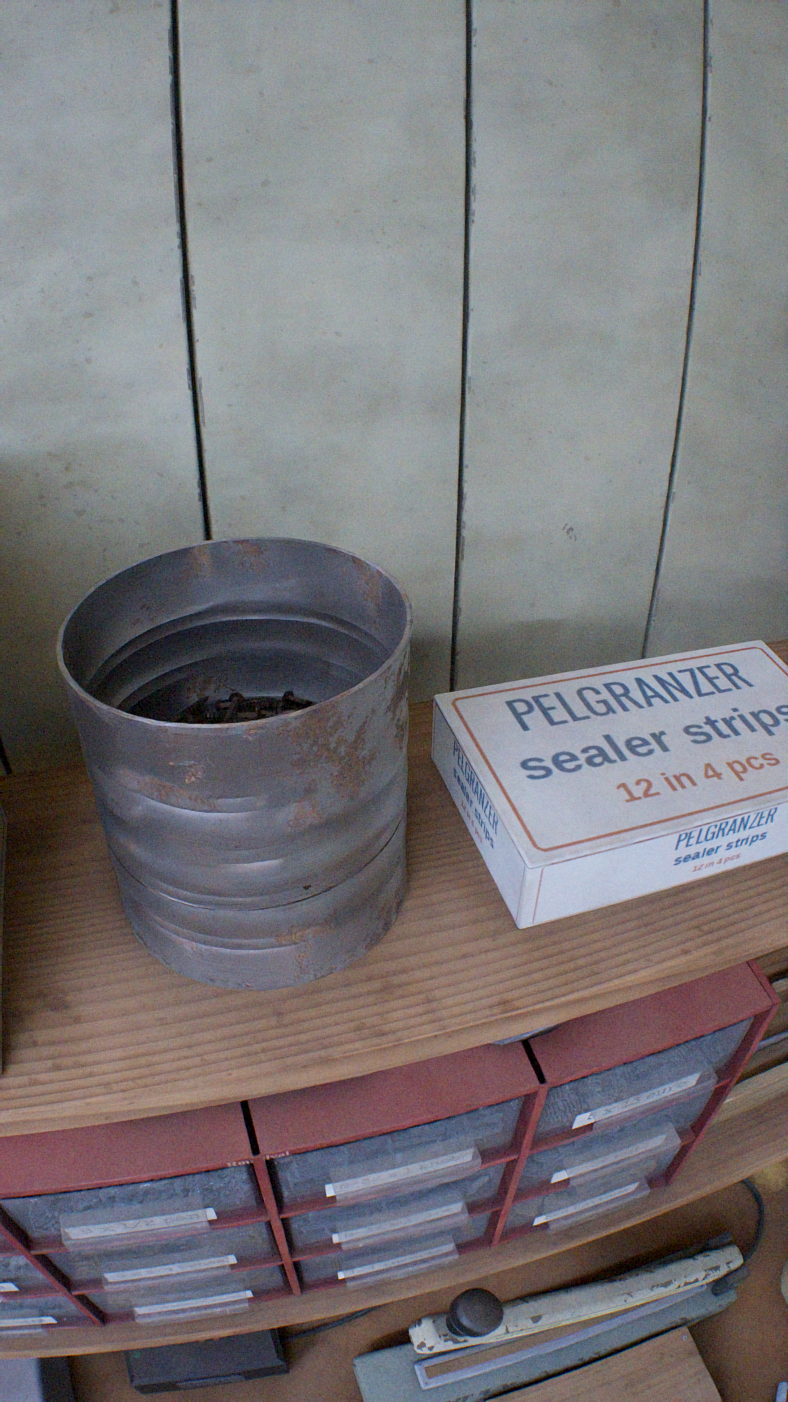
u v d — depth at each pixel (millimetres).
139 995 357
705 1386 672
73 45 291
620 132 375
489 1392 705
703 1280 726
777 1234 865
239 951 348
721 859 398
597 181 390
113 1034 341
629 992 368
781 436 512
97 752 308
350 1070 344
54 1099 315
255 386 416
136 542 449
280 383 419
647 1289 687
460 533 500
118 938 380
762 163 397
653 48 347
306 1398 745
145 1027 344
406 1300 841
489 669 560
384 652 374
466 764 417
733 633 600
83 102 310
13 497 415
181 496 441
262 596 395
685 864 391
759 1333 766
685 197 404
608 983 360
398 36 324
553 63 346
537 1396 686
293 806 307
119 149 329
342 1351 792
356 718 300
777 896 392
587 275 422
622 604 558
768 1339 757
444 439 460
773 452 518
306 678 418
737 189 405
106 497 430
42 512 424
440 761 458
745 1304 799
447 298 413
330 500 464
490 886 404
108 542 444
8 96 297
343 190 367
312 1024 347
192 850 315
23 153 316
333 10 309
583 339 444
